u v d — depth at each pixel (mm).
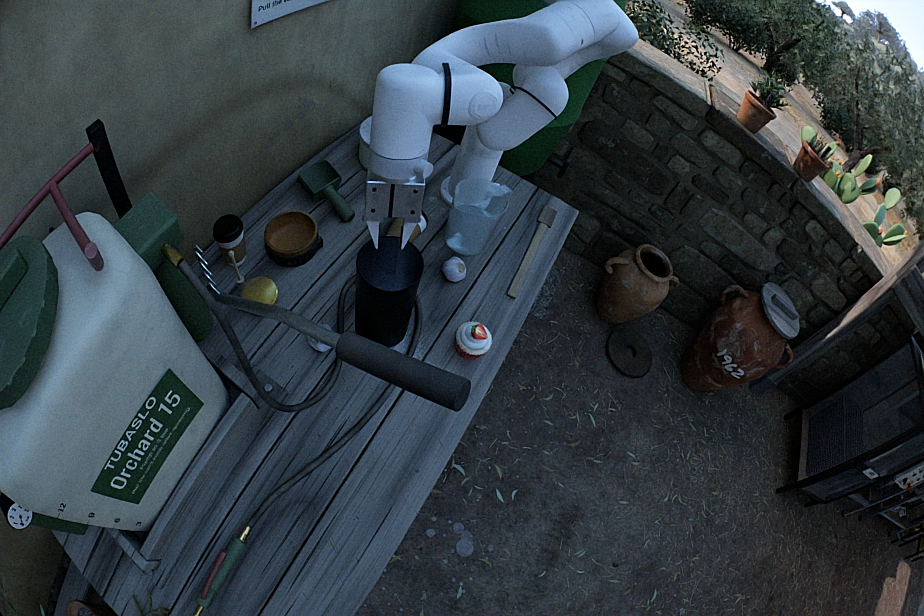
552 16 455
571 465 1467
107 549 334
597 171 1685
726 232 1564
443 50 485
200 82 482
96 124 271
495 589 1129
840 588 1254
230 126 622
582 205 1844
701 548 1359
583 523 1342
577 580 1202
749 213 1447
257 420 581
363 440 638
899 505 1336
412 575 1094
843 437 1351
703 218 1588
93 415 230
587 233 1941
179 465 427
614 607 1153
